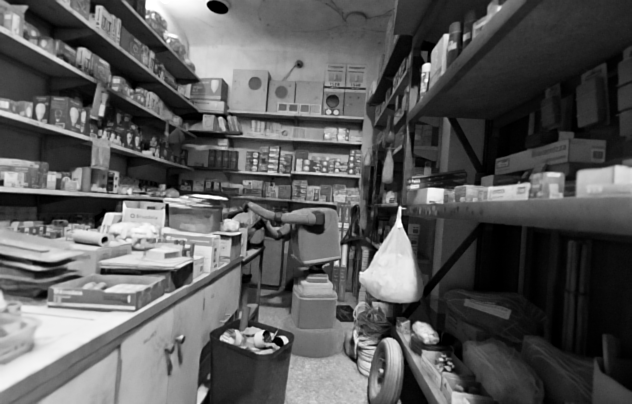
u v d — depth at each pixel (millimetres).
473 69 1327
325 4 3462
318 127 4335
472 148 1998
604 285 1414
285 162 4065
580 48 1113
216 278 1619
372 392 1782
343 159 4305
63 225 2175
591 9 910
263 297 3721
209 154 4152
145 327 977
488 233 1969
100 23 2326
